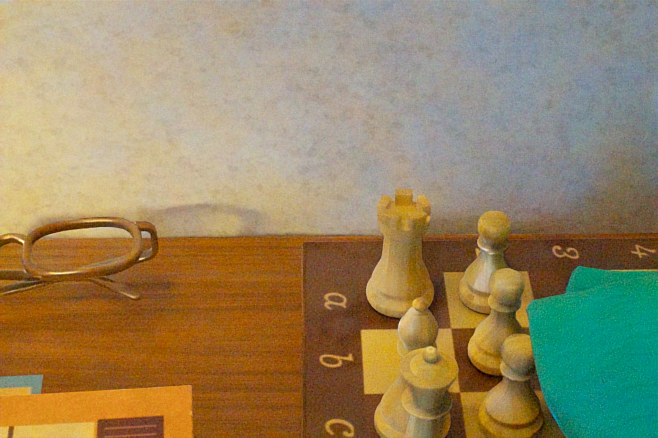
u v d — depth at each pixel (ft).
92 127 1.881
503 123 1.889
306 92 1.850
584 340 1.394
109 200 1.966
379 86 1.846
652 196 1.978
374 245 1.854
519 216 1.998
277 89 1.846
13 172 1.929
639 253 1.837
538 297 1.755
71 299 1.863
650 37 1.799
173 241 1.982
